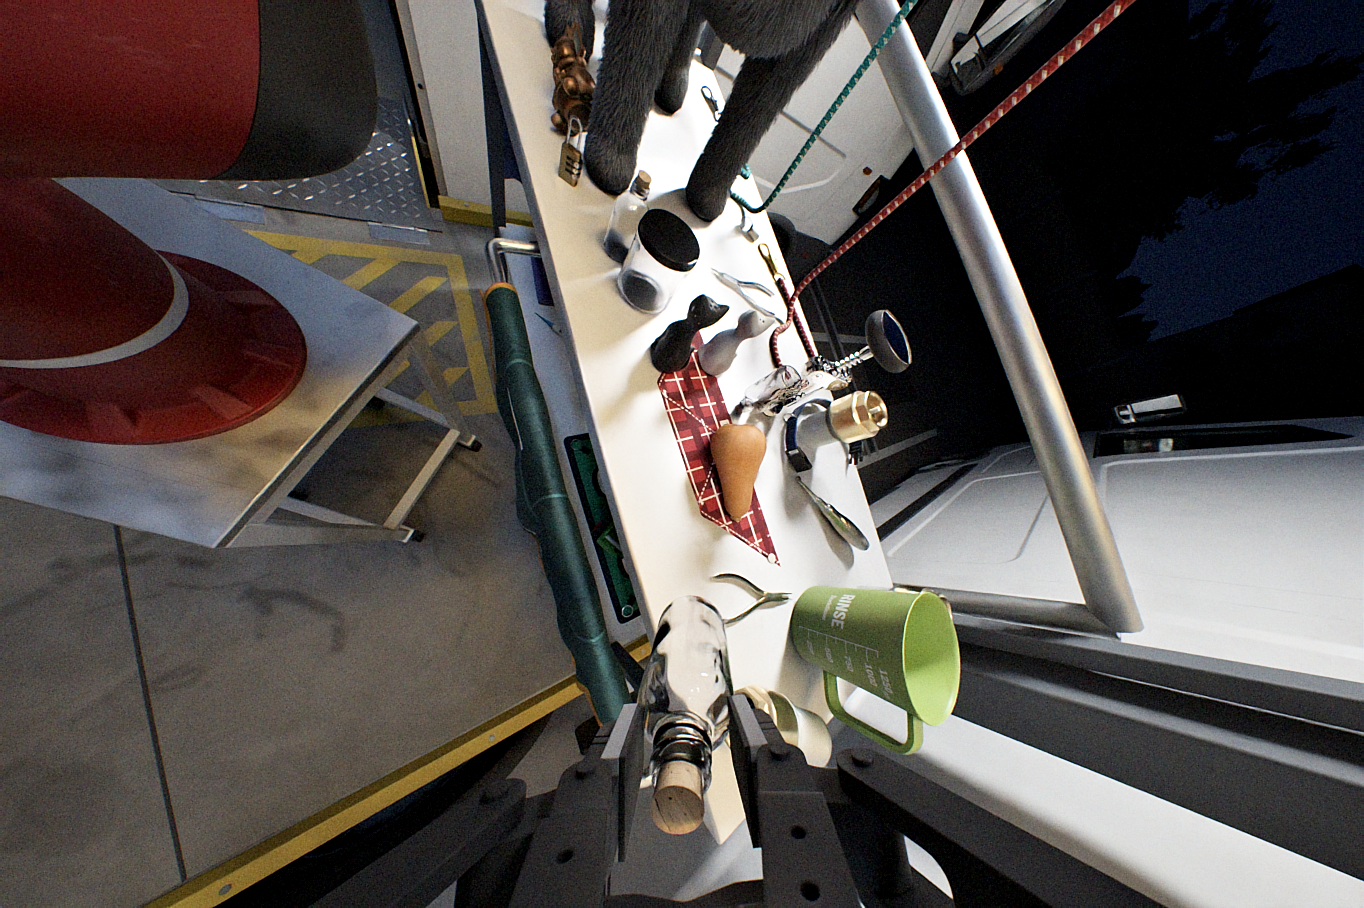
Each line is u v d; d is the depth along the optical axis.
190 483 0.266
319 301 0.339
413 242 0.944
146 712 0.542
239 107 0.114
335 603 0.704
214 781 0.564
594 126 0.343
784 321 0.536
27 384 0.209
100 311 0.192
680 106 0.493
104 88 0.094
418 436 0.856
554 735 0.804
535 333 0.798
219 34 0.100
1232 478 1.106
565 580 0.321
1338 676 0.427
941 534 1.395
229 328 0.270
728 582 0.363
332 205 0.850
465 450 0.910
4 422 0.223
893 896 0.054
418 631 0.770
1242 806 0.239
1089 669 0.333
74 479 0.235
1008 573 0.914
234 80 0.109
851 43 1.029
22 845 0.457
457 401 0.924
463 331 0.971
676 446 0.366
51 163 0.103
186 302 0.236
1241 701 0.254
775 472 0.443
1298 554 0.672
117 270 0.194
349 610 0.713
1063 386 7.489
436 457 0.711
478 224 1.057
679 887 0.411
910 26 1.027
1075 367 7.247
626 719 0.095
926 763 0.485
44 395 0.230
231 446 0.283
